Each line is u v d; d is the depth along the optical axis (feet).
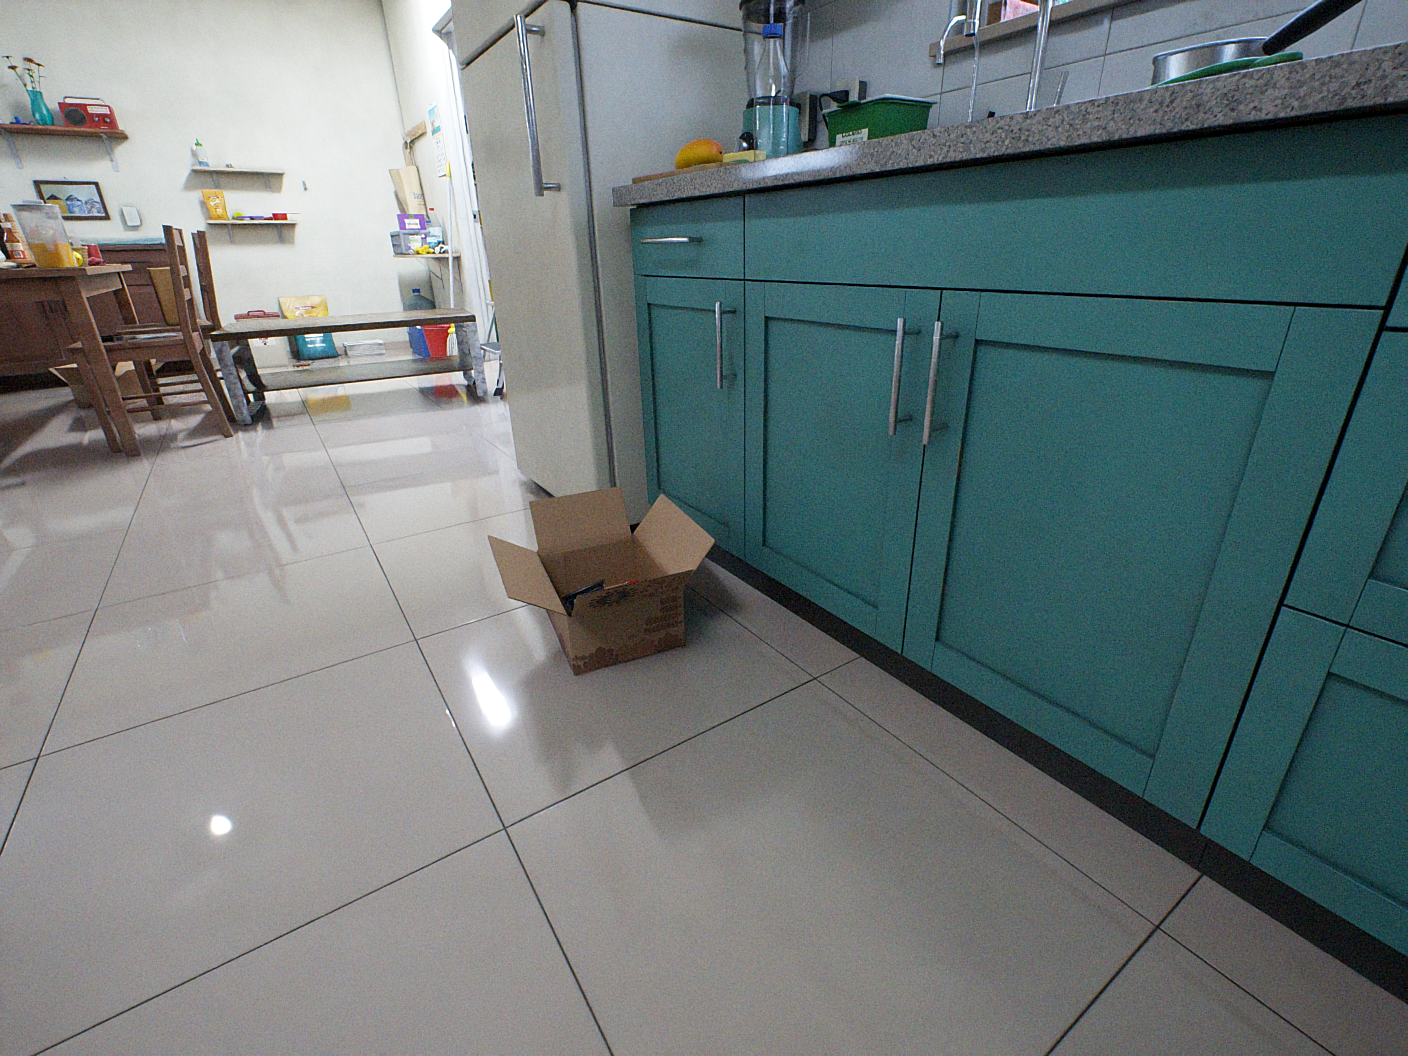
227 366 10.224
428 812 3.196
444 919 2.682
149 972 2.509
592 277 5.198
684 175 4.105
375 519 6.739
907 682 4.006
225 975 2.493
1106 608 2.674
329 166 16.591
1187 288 2.166
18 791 3.383
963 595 3.263
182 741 3.705
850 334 3.477
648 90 4.987
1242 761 2.364
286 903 2.764
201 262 11.798
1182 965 2.445
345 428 10.295
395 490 7.549
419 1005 2.378
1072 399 2.590
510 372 7.055
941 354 3.010
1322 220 1.862
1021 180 2.529
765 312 3.970
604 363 5.534
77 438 10.102
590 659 4.191
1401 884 2.088
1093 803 3.143
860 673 4.145
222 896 2.801
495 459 8.579
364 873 2.889
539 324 6.002
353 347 17.353
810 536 4.159
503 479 7.820
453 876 2.866
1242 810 2.403
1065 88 4.035
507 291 6.519
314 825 3.139
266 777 3.435
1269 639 2.263
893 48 4.937
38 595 5.370
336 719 3.851
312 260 16.995
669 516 4.876
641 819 3.126
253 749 3.632
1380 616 1.959
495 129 5.773
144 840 3.080
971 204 2.720
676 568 4.457
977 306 2.805
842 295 3.426
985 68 4.407
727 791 3.274
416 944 2.588
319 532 6.455
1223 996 2.343
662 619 4.316
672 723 3.750
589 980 2.444
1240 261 2.035
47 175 13.955
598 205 5.045
